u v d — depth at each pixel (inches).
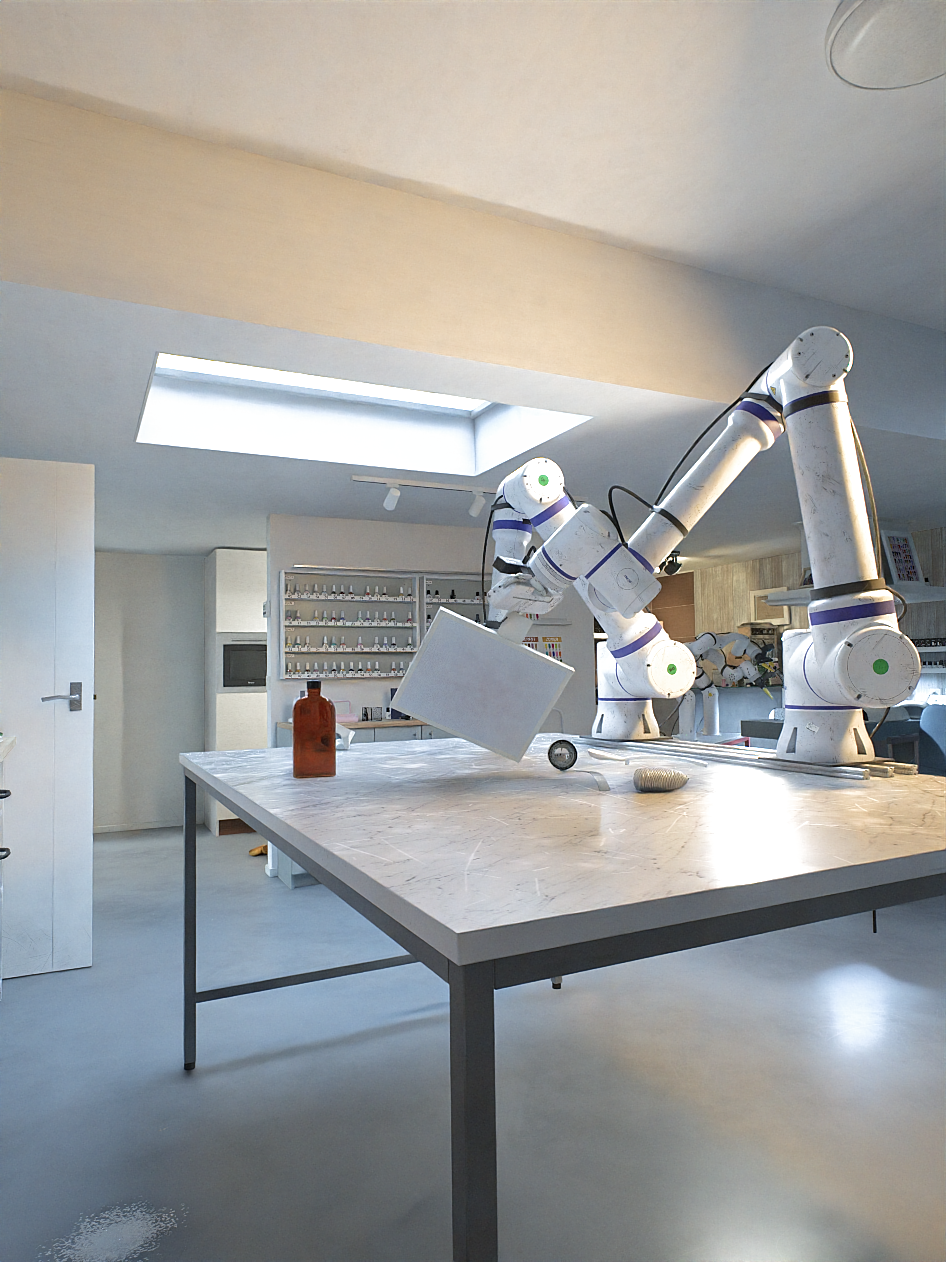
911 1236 64.01
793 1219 66.17
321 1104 84.85
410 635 197.07
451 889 33.99
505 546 90.09
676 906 32.60
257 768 78.54
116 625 238.43
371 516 189.33
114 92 75.80
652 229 100.78
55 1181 72.53
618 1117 81.59
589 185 91.43
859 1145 76.25
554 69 73.69
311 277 87.02
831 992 112.06
